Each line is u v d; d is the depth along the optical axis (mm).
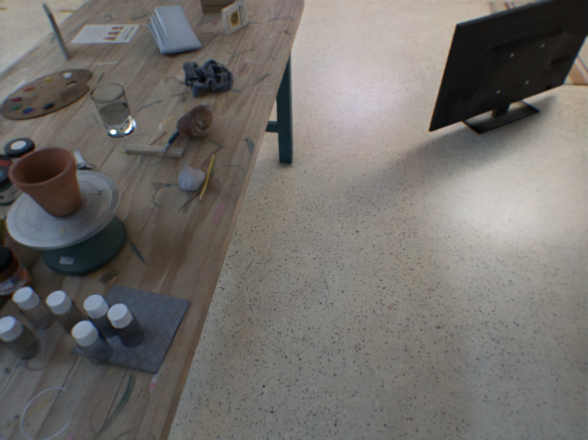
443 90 2078
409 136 2324
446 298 1628
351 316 1589
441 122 2234
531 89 2360
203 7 1627
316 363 1471
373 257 1772
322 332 1549
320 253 1796
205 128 1053
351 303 1627
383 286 1674
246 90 1255
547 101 2505
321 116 2483
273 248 1824
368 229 1878
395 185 2064
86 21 1636
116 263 833
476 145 2251
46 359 703
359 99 2592
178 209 929
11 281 761
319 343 1520
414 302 1621
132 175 1012
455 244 1804
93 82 1318
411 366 1452
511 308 1589
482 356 1468
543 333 1518
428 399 1376
